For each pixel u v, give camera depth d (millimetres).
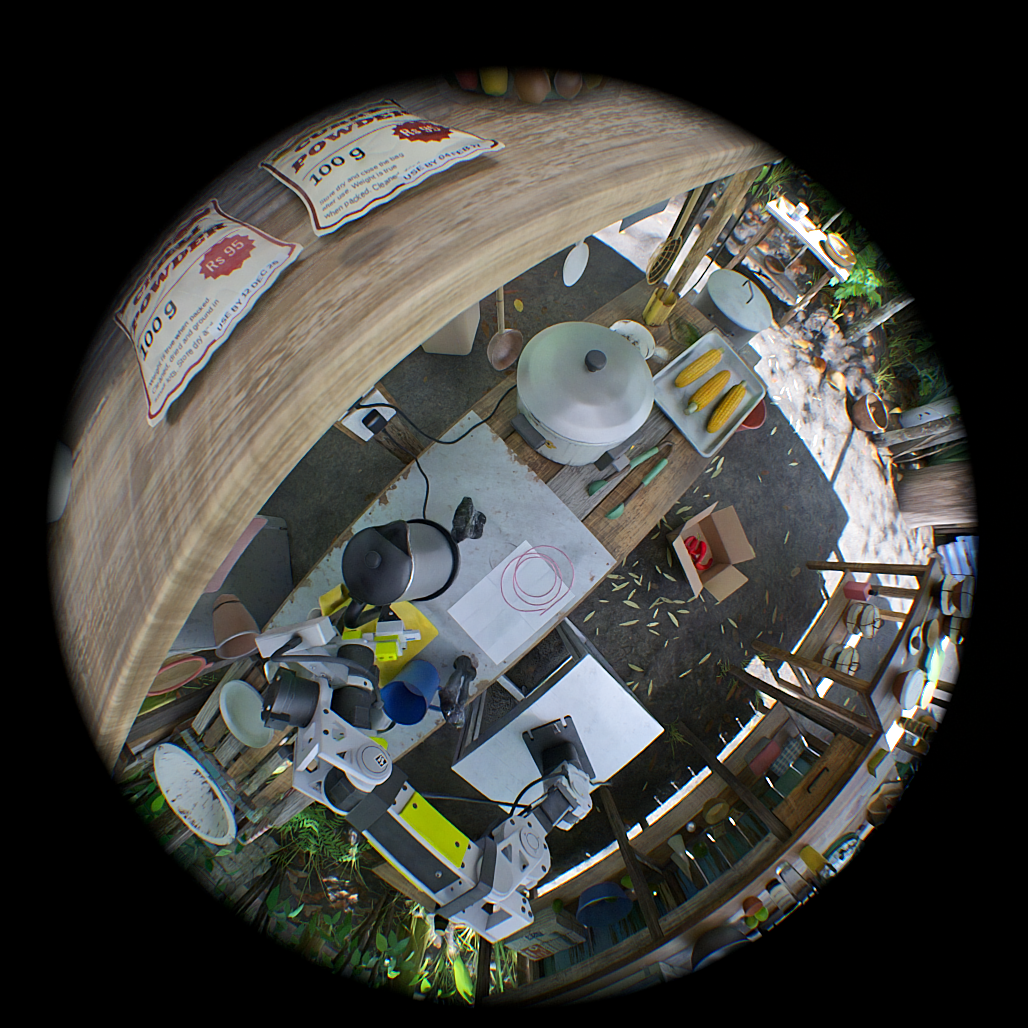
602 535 594
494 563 590
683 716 1357
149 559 63
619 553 593
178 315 55
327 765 244
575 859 1316
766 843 572
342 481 1404
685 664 1369
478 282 77
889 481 1379
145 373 57
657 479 599
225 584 919
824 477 1412
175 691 1199
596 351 382
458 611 585
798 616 1377
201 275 55
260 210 69
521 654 585
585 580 589
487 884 178
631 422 425
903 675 601
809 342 1401
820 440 1422
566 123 71
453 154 61
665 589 1385
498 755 574
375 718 501
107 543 63
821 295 1308
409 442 666
